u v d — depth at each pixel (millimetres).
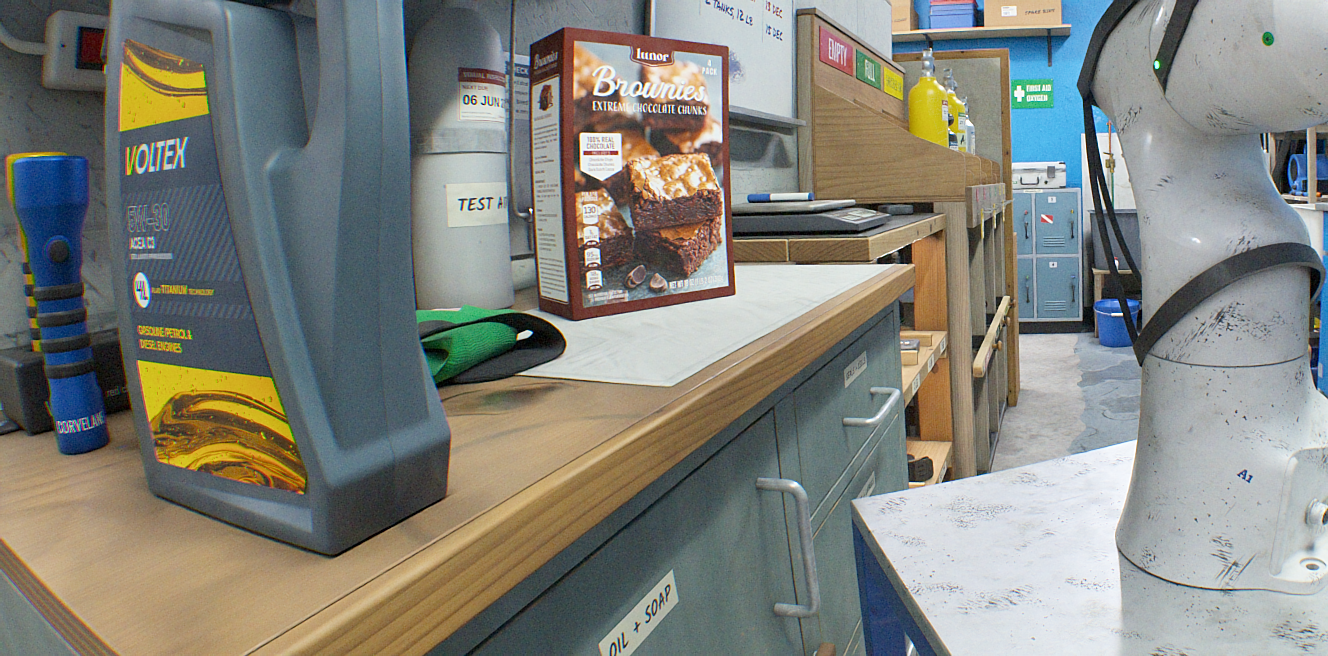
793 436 612
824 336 631
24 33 201
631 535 350
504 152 674
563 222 599
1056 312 4601
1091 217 4549
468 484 246
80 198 186
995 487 562
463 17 615
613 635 317
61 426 168
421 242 599
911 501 536
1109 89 477
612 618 320
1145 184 443
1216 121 409
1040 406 3134
